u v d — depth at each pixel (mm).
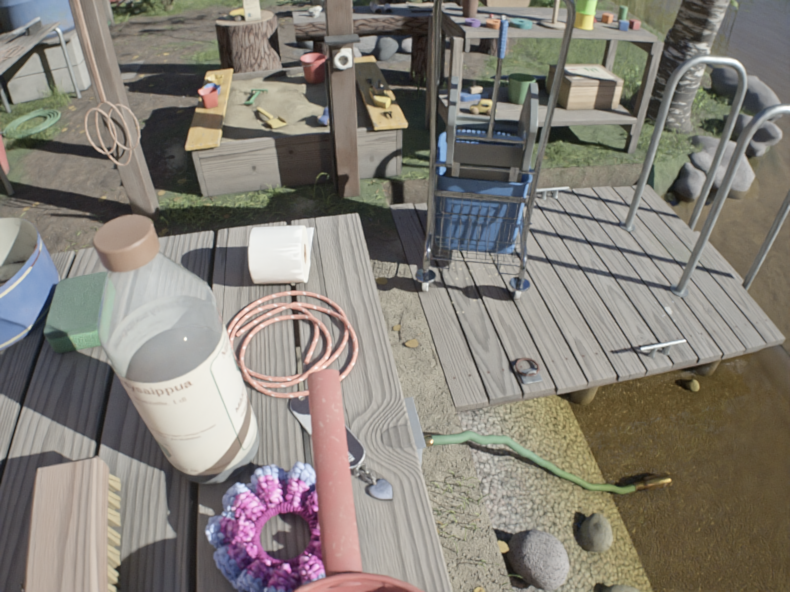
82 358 541
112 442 467
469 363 1601
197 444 392
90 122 2934
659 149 2603
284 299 612
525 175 1694
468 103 2528
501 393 1519
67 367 531
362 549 403
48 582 318
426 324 1715
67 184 2393
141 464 452
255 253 585
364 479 447
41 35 2663
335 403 388
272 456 463
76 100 3231
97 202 2267
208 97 2309
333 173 2196
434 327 1709
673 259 1983
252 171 2237
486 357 1618
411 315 1745
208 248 682
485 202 1653
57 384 514
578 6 2118
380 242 2034
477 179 1597
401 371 1580
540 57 3632
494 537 1203
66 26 3123
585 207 2246
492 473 1504
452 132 1371
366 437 480
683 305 1792
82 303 557
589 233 2095
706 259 1988
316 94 2575
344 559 318
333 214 2164
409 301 1796
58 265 658
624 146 2635
